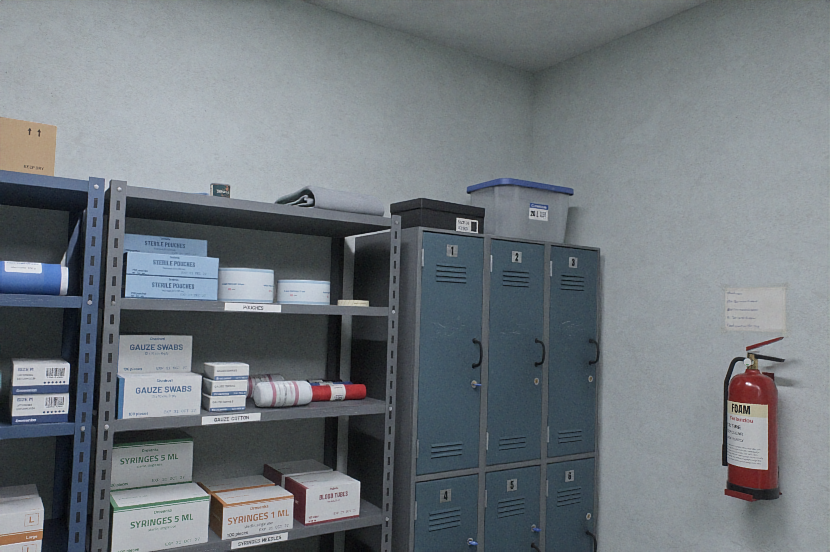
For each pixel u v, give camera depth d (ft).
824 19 6.836
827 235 6.698
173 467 6.458
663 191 8.363
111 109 7.022
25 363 5.344
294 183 8.165
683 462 7.920
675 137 8.258
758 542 7.115
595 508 8.758
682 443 7.945
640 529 8.377
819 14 6.881
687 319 7.979
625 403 8.677
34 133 5.433
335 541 8.337
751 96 7.453
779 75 7.199
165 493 6.067
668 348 8.178
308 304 6.597
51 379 5.357
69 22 6.822
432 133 9.360
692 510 7.787
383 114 8.915
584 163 9.507
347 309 6.836
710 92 7.885
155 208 6.333
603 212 9.163
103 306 5.593
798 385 6.856
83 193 5.593
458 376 7.554
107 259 5.566
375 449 7.832
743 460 6.733
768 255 7.193
